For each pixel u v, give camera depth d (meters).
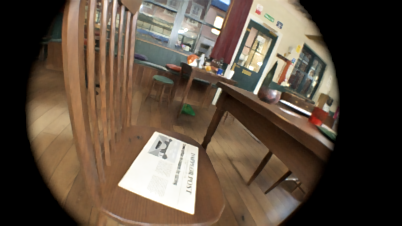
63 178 0.658
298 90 3.856
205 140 0.823
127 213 0.269
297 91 3.864
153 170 0.400
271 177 1.305
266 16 2.735
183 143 0.581
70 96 0.162
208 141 0.820
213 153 1.405
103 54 0.259
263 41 2.941
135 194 0.318
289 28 2.933
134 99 2.033
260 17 2.728
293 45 3.129
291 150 0.347
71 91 0.160
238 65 3.081
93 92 0.229
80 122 0.180
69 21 0.129
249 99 0.495
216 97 3.280
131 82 0.510
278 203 0.985
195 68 1.641
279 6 2.685
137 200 0.305
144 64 2.293
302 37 3.085
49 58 1.940
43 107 1.115
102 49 0.254
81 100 0.171
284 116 0.374
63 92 1.500
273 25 2.844
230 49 2.697
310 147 0.264
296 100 3.409
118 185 0.323
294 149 0.340
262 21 2.756
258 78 3.311
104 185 0.309
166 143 0.543
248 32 2.820
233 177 1.153
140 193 0.319
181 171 0.432
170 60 2.766
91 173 0.221
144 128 0.600
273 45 3.039
